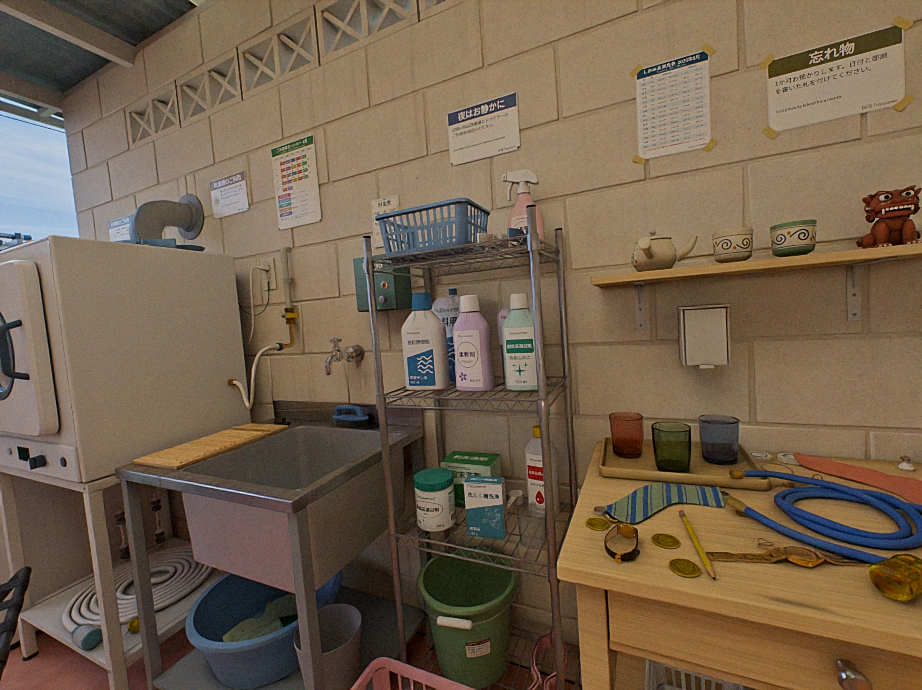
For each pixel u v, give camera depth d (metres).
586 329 1.058
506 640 1.046
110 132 1.916
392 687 1.187
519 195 1.028
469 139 1.146
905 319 0.796
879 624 0.425
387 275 1.194
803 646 0.473
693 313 0.870
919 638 0.407
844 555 0.531
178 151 1.713
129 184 1.888
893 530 0.584
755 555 0.547
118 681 1.127
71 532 1.588
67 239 1.067
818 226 0.840
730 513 0.662
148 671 1.140
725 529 0.618
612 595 0.563
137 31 1.757
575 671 1.155
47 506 1.527
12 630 0.831
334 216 1.384
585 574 0.548
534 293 0.796
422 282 1.258
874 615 0.437
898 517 0.594
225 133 1.578
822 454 0.870
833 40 0.804
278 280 1.526
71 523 1.589
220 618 1.269
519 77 1.075
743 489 0.740
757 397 0.911
